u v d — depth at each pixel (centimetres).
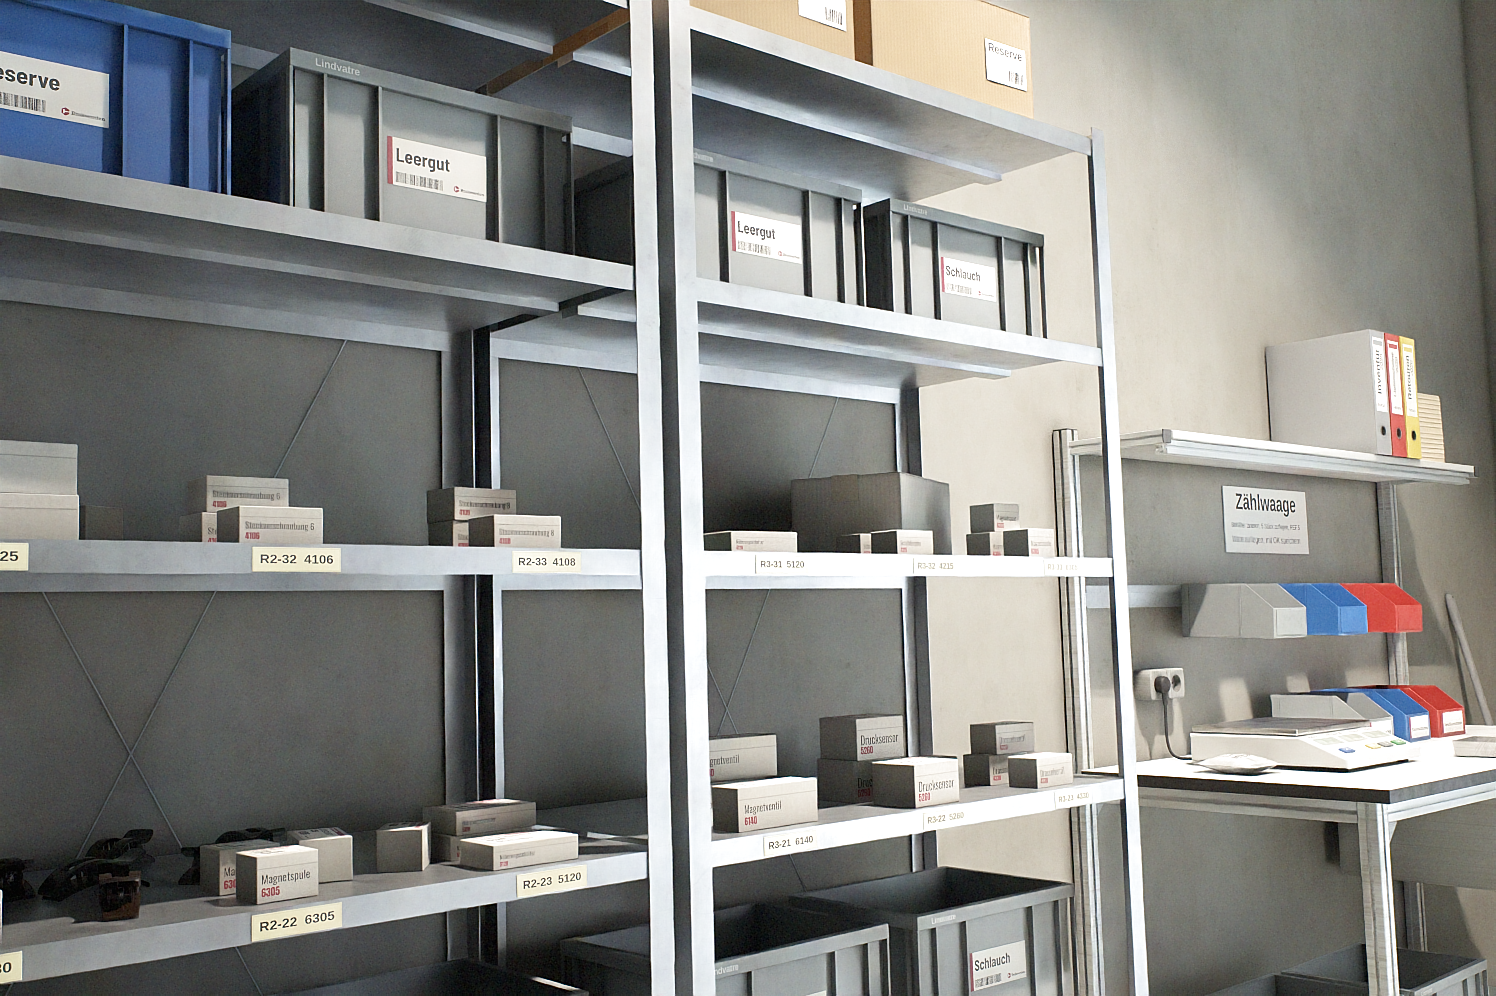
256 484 169.9
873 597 290.1
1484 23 501.0
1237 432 385.8
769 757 217.1
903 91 232.3
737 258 219.8
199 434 204.4
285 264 185.7
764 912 245.6
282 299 205.6
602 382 251.0
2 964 136.9
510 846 176.2
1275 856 380.0
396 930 217.4
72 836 189.0
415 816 221.0
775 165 274.8
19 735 185.9
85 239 169.8
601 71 223.2
